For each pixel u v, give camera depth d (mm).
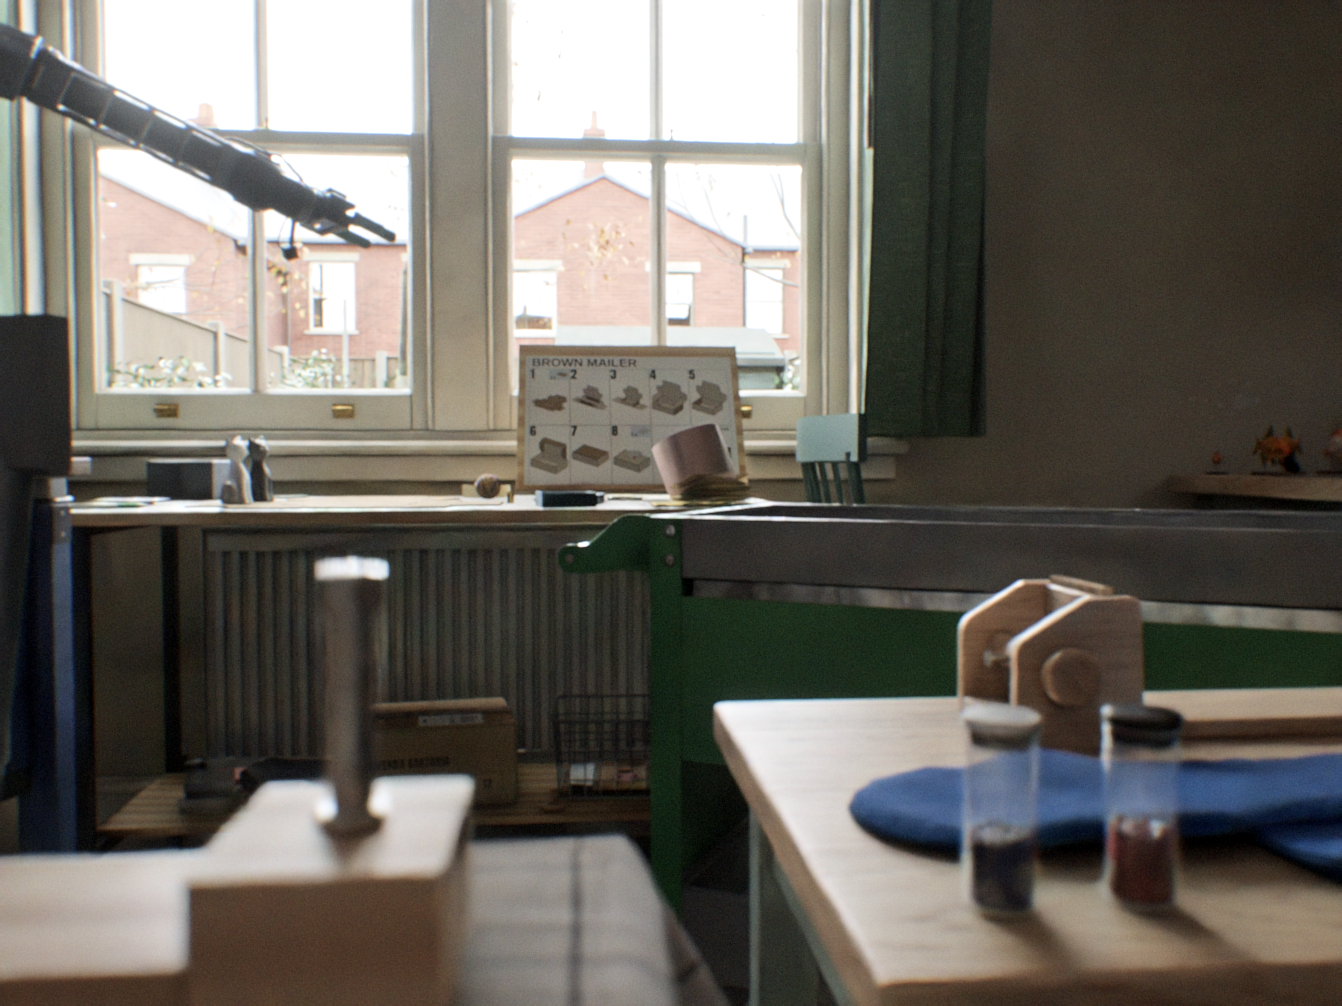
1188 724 543
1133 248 2543
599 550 1177
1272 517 1187
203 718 2382
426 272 2484
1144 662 932
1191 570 916
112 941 166
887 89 2309
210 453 2332
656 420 2212
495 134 2491
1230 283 2568
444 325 2476
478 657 2338
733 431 2215
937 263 2307
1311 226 2582
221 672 2289
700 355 2290
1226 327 2571
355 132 2460
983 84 2298
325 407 2473
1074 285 2533
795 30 2620
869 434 2291
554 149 2502
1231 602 904
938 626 1004
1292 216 2577
